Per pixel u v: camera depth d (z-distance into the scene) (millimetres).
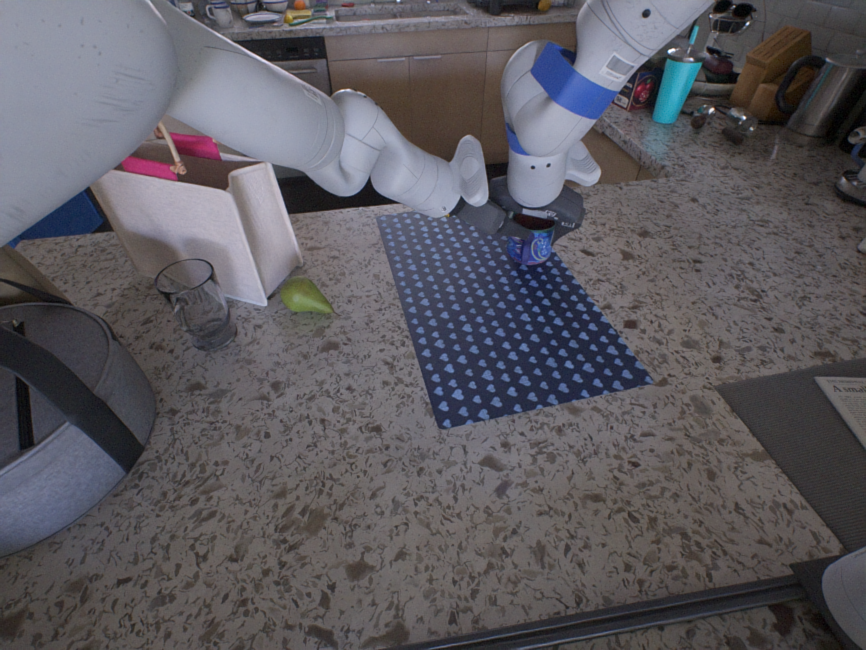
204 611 451
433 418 610
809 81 1260
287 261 817
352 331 733
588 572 471
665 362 675
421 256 876
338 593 460
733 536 494
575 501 525
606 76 367
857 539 488
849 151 1166
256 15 2524
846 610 402
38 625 444
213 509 525
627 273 830
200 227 701
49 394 454
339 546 493
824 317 738
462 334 722
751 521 505
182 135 720
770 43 1320
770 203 1001
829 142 1198
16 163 166
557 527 504
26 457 435
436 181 545
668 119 1329
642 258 862
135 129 195
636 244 896
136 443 558
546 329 727
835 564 432
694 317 743
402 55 2546
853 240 894
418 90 2692
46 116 161
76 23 151
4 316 579
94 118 174
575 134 416
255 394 644
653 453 567
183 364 688
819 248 876
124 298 802
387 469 558
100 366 519
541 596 455
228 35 2325
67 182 189
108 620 447
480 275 830
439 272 839
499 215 608
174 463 568
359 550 490
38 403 478
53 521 487
